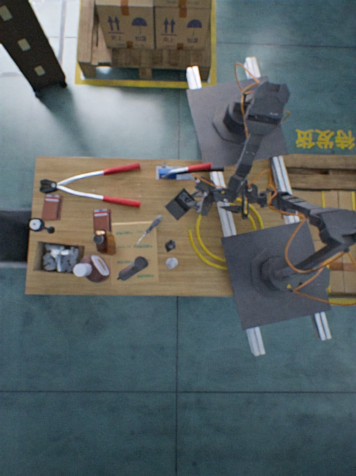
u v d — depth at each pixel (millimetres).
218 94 1097
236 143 1068
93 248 1048
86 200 1072
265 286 992
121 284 1033
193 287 1039
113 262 1043
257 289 997
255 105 686
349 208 1490
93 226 1053
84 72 1900
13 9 1327
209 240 1065
